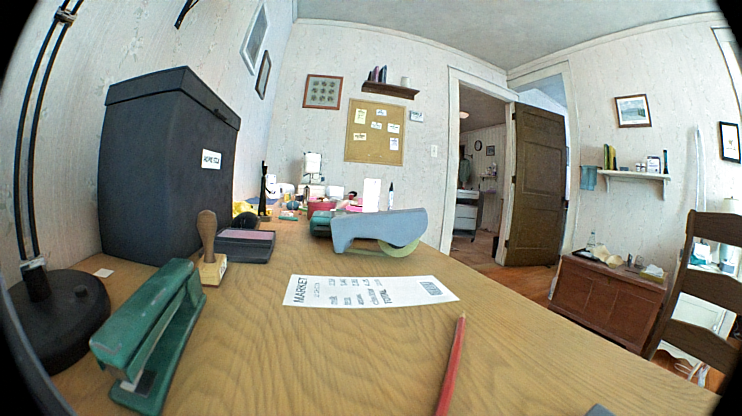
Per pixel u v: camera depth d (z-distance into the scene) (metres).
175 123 0.193
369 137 2.045
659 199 0.716
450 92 2.190
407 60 2.067
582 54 1.244
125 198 0.170
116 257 0.168
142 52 0.198
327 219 0.472
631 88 0.829
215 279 0.197
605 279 0.895
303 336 0.157
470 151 6.007
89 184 0.144
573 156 1.611
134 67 0.193
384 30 1.954
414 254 0.411
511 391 0.094
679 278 0.157
